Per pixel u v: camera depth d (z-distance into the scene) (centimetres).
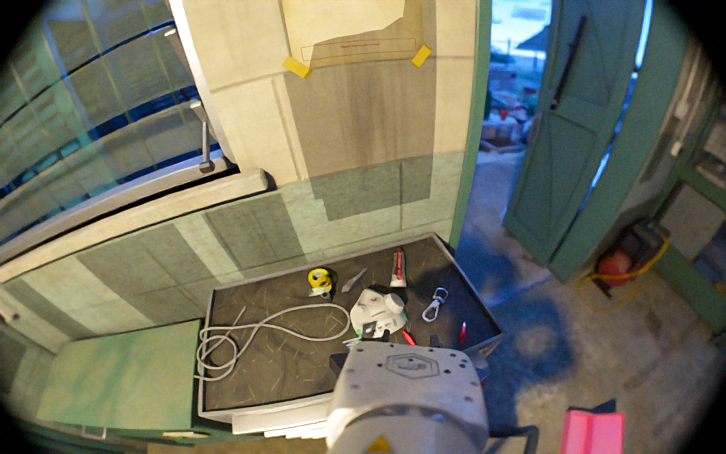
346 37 29.5
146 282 49.9
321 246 57.3
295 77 32.1
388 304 44.0
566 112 104.8
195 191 37.4
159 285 51.8
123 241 40.9
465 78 37.8
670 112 56.2
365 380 13.7
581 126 99.8
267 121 35.6
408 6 27.6
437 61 34.8
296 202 47.5
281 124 36.6
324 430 55.2
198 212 42.6
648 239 95.1
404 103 39.1
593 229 112.5
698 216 90.4
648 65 52.7
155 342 53.9
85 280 43.3
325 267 59.5
